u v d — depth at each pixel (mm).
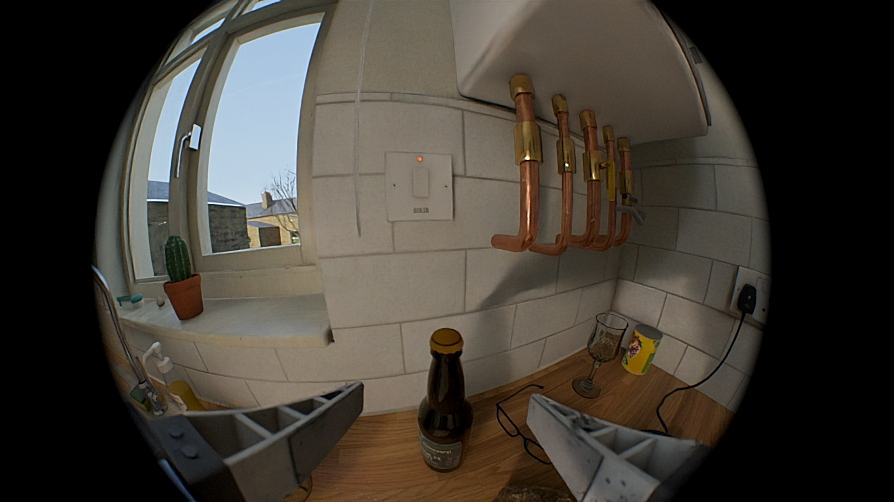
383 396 274
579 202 298
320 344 212
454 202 239
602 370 307
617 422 175
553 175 271
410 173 208
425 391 292
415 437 233
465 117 218
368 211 215
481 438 225
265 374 215
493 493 134
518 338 320
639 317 319
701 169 125
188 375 164
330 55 159
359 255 222
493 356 313
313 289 352
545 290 313
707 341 123
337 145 189
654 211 270
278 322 231
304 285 345
